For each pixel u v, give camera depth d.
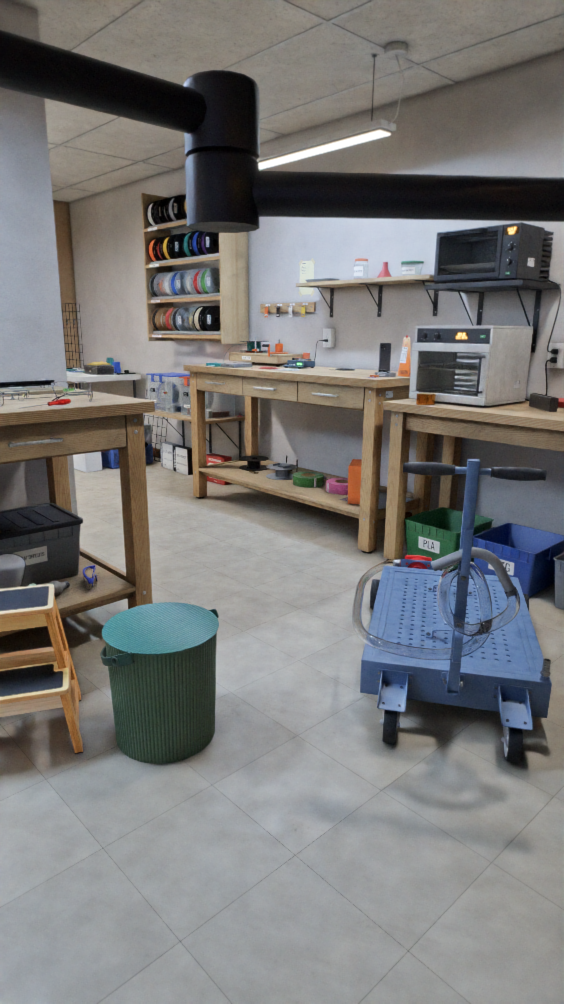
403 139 3.383
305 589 2.851
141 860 1.388
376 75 3.035
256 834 1.463
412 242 3.453
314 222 3.934
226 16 2.477
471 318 3.278
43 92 0.191
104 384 6.259
